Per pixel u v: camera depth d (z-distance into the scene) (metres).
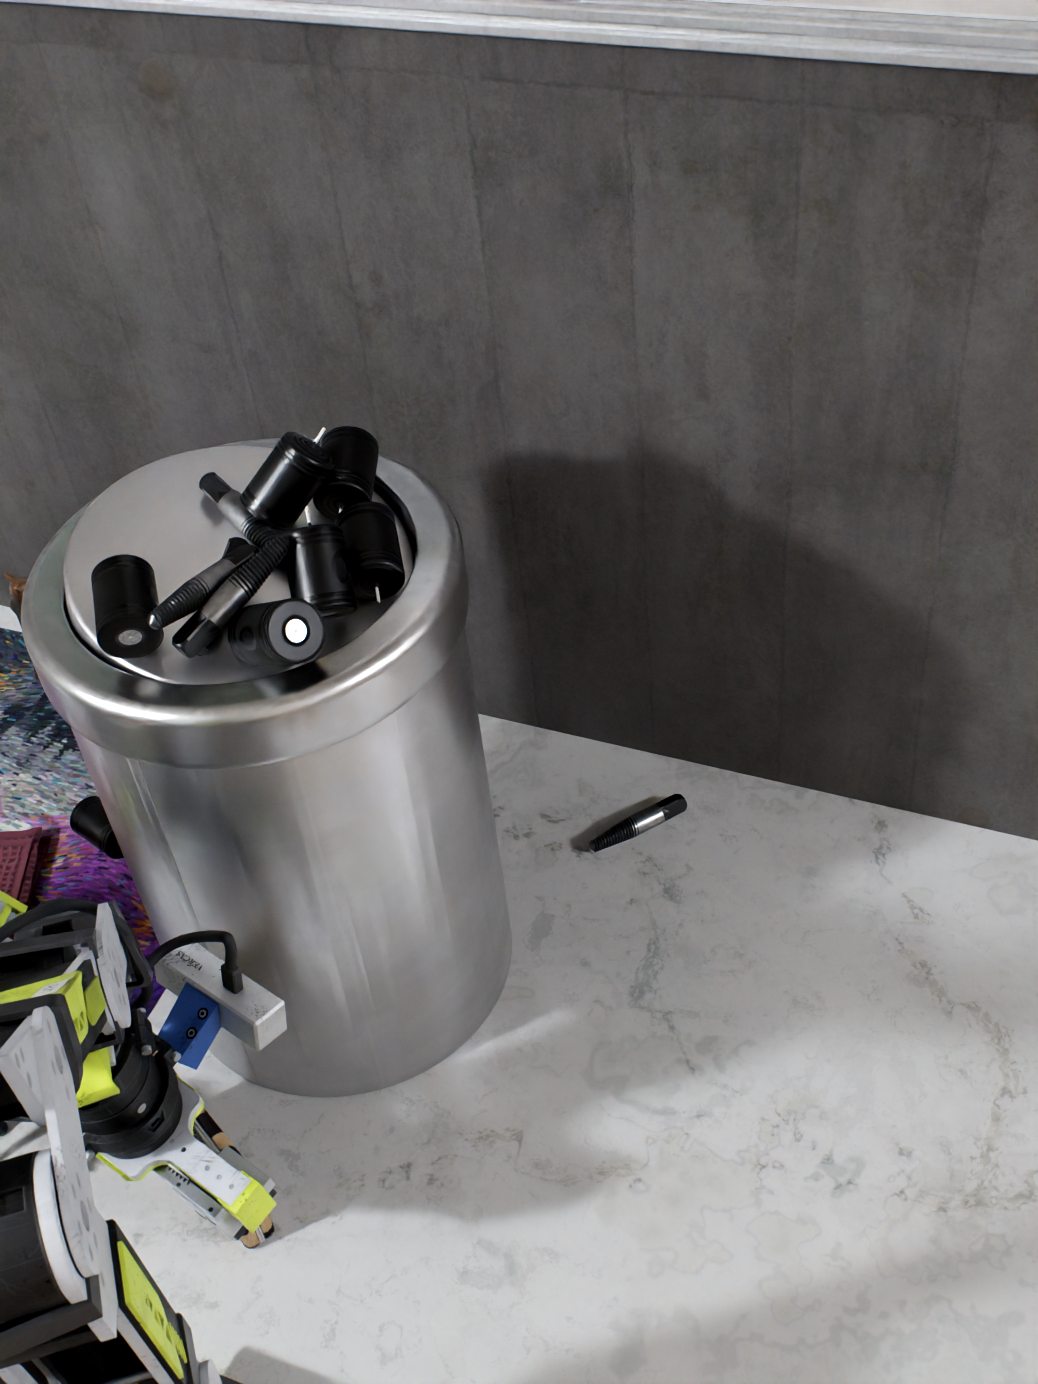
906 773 1.244
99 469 1.370
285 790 0.911
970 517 1.057
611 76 0.943
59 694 0.901
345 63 1.006
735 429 1.082
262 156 1.080
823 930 1.197
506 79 0.970
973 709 1.172
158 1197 1.091
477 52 0.966
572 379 1.107
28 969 0.822
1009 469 1.021
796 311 1.002
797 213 0.957
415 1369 0.989
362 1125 1.115
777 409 1.058
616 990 1.176
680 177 0.970
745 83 0.914
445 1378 0.983
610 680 1.302
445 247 1.073
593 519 1.189
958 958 1.168
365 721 0.894
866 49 0.855
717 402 1.073
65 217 1.187
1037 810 1.216
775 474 1.095
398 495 0.984
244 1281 1.041
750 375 1.048
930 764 1.227
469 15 0.935
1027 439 1.001
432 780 0.977
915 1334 0.975
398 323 1.133
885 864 1.236
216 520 0.968
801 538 1.125
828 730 1.245
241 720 0.862
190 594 0.880
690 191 0.974
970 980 1.153
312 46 1.007
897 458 1.048
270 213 1.110
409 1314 1.015
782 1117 1.089
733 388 1.060
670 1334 0.989
